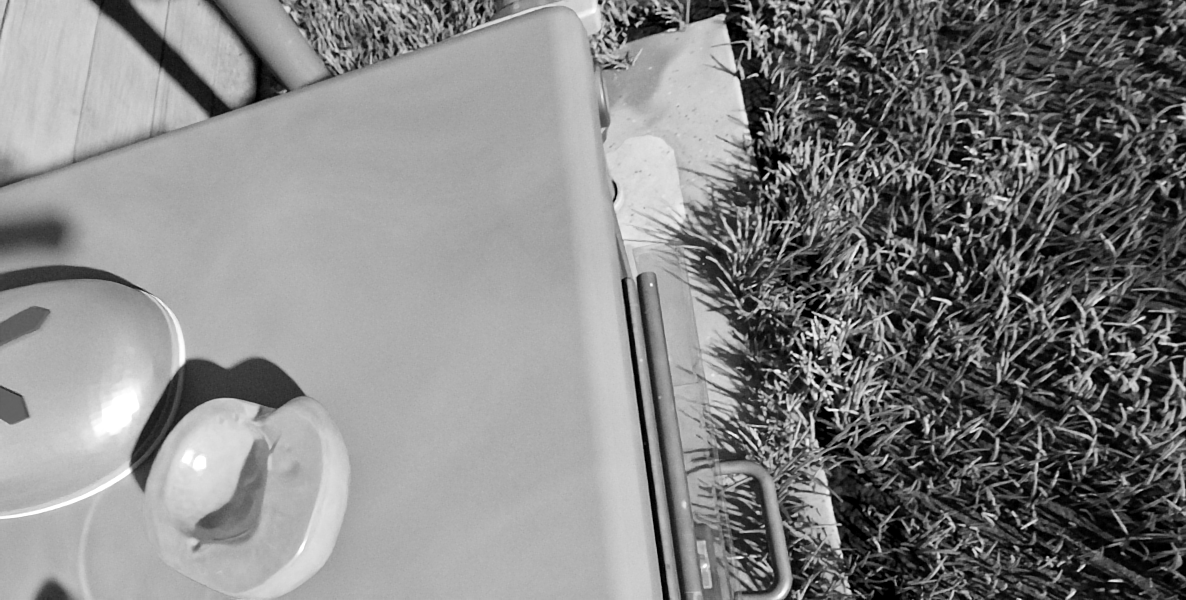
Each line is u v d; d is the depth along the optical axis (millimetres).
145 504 209
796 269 895
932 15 916
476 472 201
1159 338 744
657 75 1053
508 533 193
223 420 209
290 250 254
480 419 206
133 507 244
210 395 247
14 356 239
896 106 914
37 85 858
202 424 211
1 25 825
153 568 233
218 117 293
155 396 242
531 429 199
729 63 1015
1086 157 821
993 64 878
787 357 854
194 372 253
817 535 791
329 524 189
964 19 923
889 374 827
